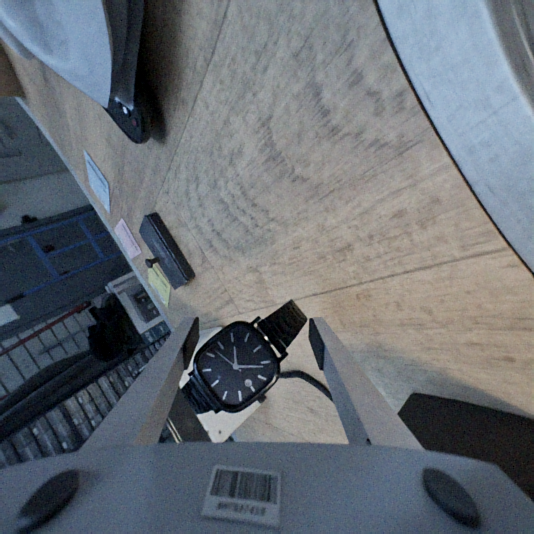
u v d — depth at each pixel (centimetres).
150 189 41.1
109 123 40.9
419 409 20.1
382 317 20.8
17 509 6.0
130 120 30.5
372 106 15.1
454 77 12.7
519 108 12.0
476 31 12.1
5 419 220.2
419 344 19.6
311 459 6.4
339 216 19.5
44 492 5.9
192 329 16.4
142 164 39.2
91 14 19.8
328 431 34.4
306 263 24.0
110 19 25.1
